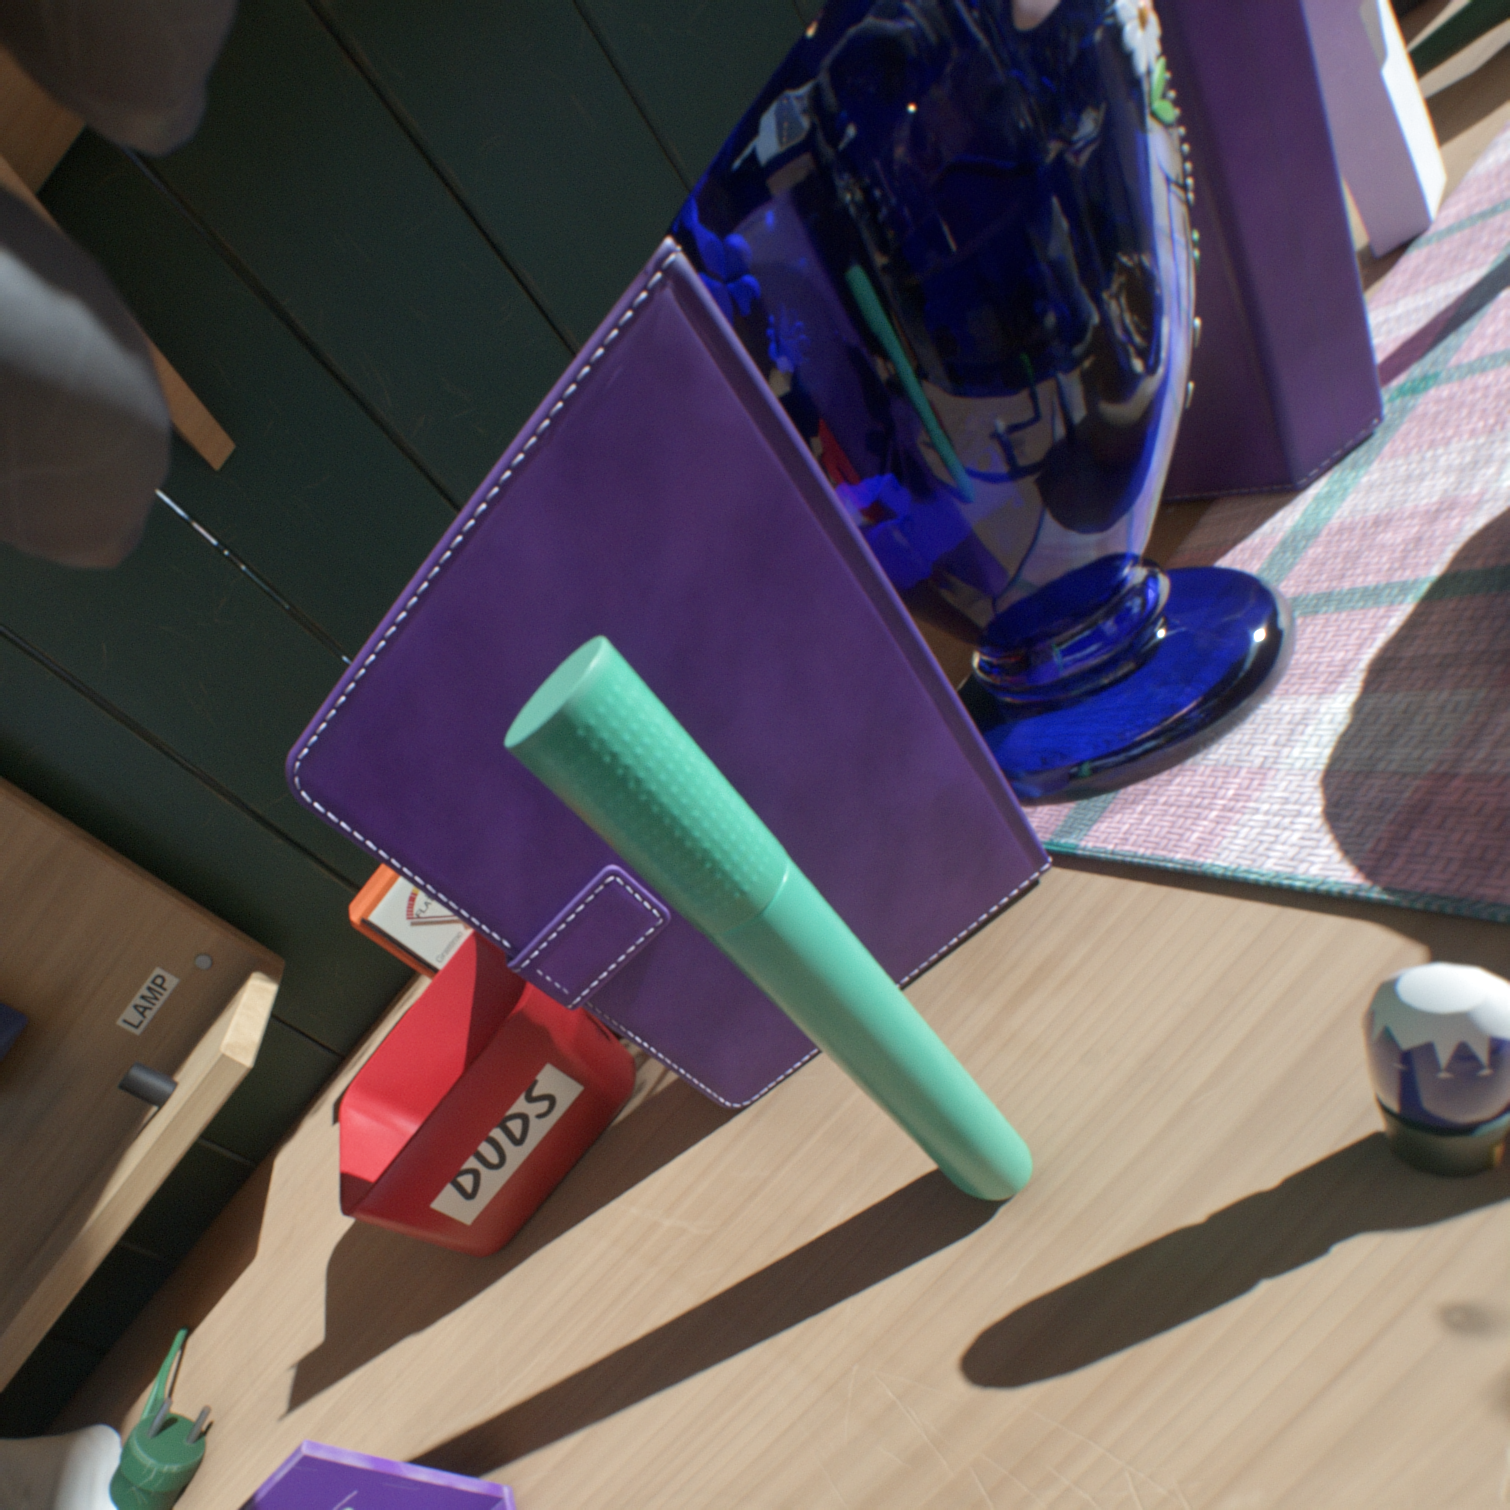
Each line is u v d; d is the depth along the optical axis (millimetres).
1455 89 188
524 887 129
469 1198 196
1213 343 139
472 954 251
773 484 96
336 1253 308
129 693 368
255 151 299
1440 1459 66
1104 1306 96
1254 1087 97
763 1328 135
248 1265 389
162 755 386
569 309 361
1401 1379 71
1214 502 166
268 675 387
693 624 106
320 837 431
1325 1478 71
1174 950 117
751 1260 146
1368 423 139
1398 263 166
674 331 85
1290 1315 81
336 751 110
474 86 312
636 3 317
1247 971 106
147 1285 515
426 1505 146
